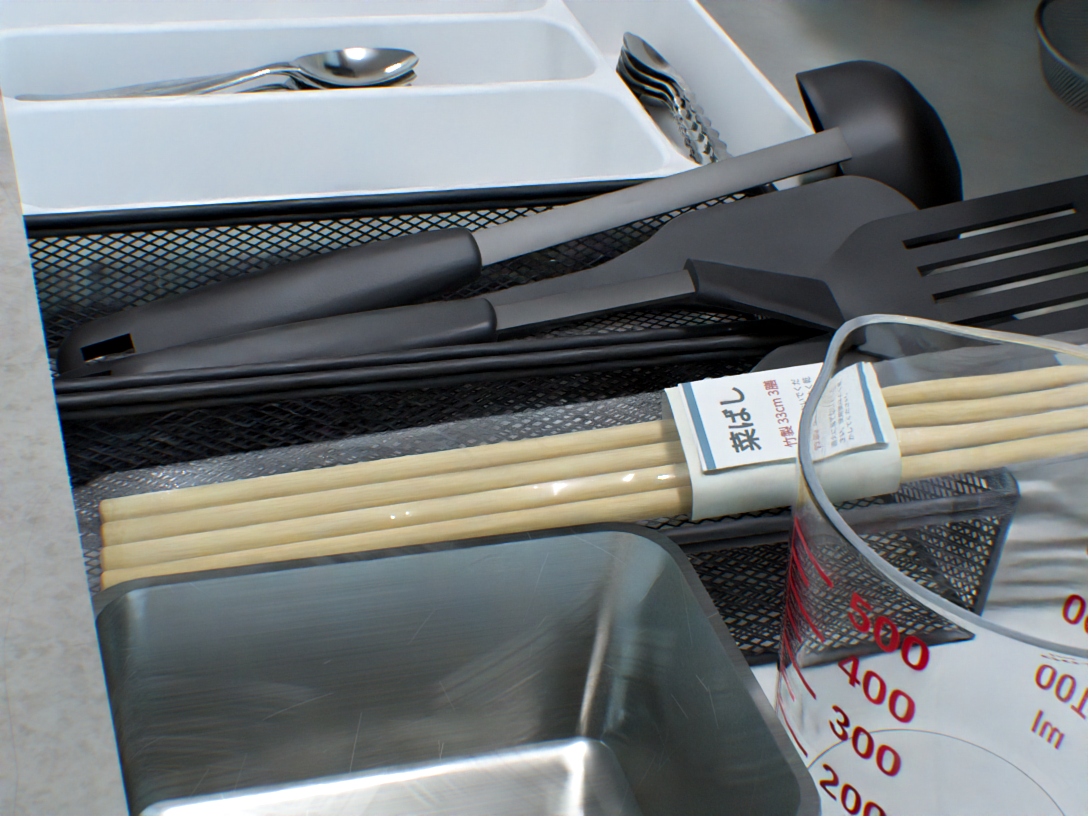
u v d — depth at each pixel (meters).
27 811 0.218
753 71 0.640
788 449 0.433
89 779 0.224
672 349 0.485
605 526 0.399
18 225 0.326
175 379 0.449
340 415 0.473
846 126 0.563
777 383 0.447
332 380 0.456
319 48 0.637
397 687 0.401
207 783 0.397
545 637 0.407
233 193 0.595
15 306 0.305
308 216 0.528
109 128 0.570
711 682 0.376
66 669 0.238
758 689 0.362
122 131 0.572
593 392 0.546
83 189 0.578
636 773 0.411
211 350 0.484
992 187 0.685
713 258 0.524
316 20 0.633
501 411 0.489
